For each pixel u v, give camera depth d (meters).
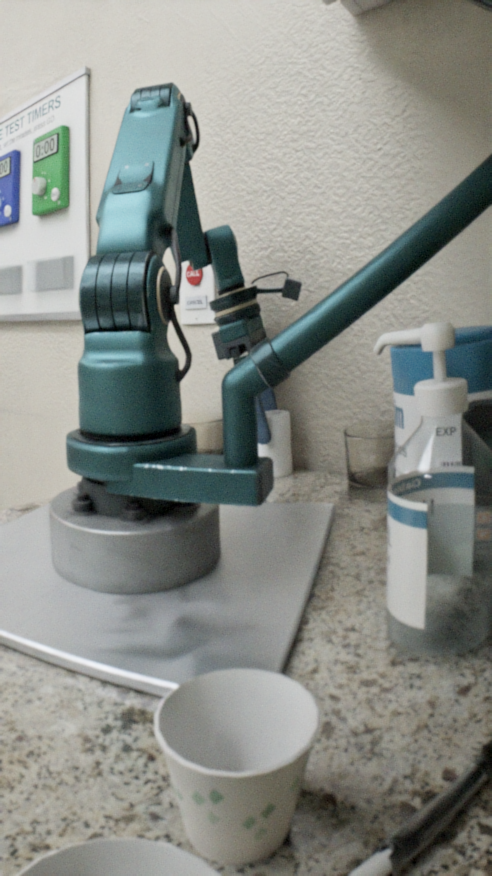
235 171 0.800
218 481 0.336
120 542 0.337
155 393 0.393
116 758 0.177
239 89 0.813
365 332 0.623
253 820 0.115
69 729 0.197
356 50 0.678
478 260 0.536
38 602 0.313
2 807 0.139
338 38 0.700
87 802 0.148
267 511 0.479
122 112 1.004
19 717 0.203
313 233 0.694
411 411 0.399
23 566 0.370
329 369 0.649
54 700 0.220
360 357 0.622
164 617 0.295
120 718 0.207
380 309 0.613
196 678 0.172
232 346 0.647
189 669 0.236
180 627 0.282
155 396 0.393
